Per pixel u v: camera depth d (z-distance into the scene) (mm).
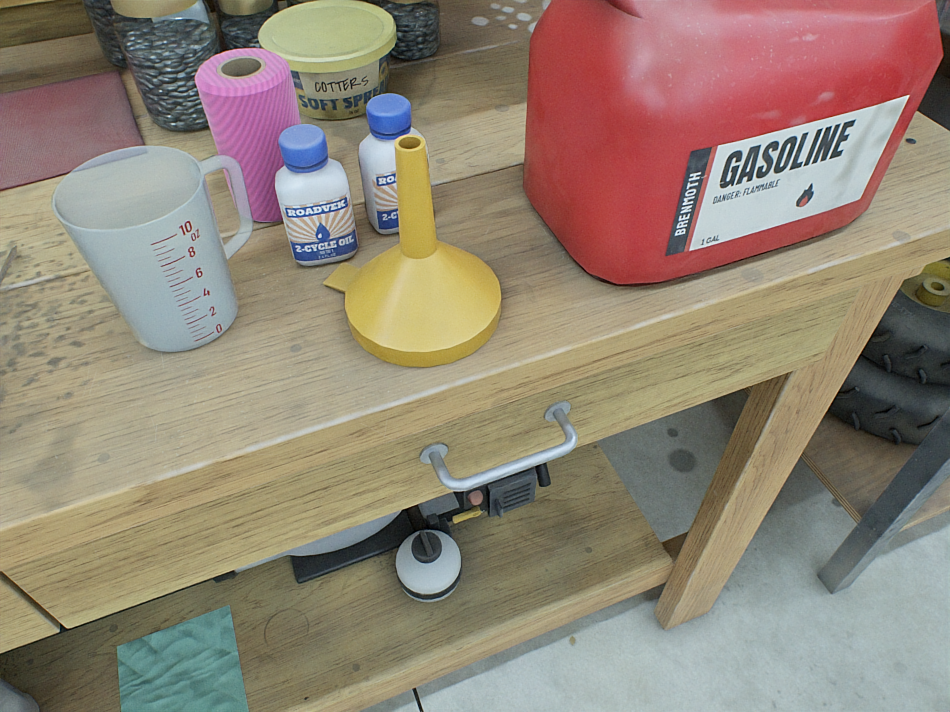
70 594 476
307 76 585
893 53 410
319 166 442
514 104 639
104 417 413
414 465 524
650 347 479
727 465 878
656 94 379
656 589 1271
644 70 379
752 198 442
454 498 1081
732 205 440
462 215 534
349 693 974
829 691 1155
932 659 1186
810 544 1324
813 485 1407
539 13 763
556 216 492
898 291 1175
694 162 403
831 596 1258
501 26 743
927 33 419
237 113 460
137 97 657
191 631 1033
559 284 482
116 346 451
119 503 388
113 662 1006
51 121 624
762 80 387
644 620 1235
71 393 426
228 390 425
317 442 415
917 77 426
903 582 1274
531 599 1057
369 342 434
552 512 1152
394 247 438
